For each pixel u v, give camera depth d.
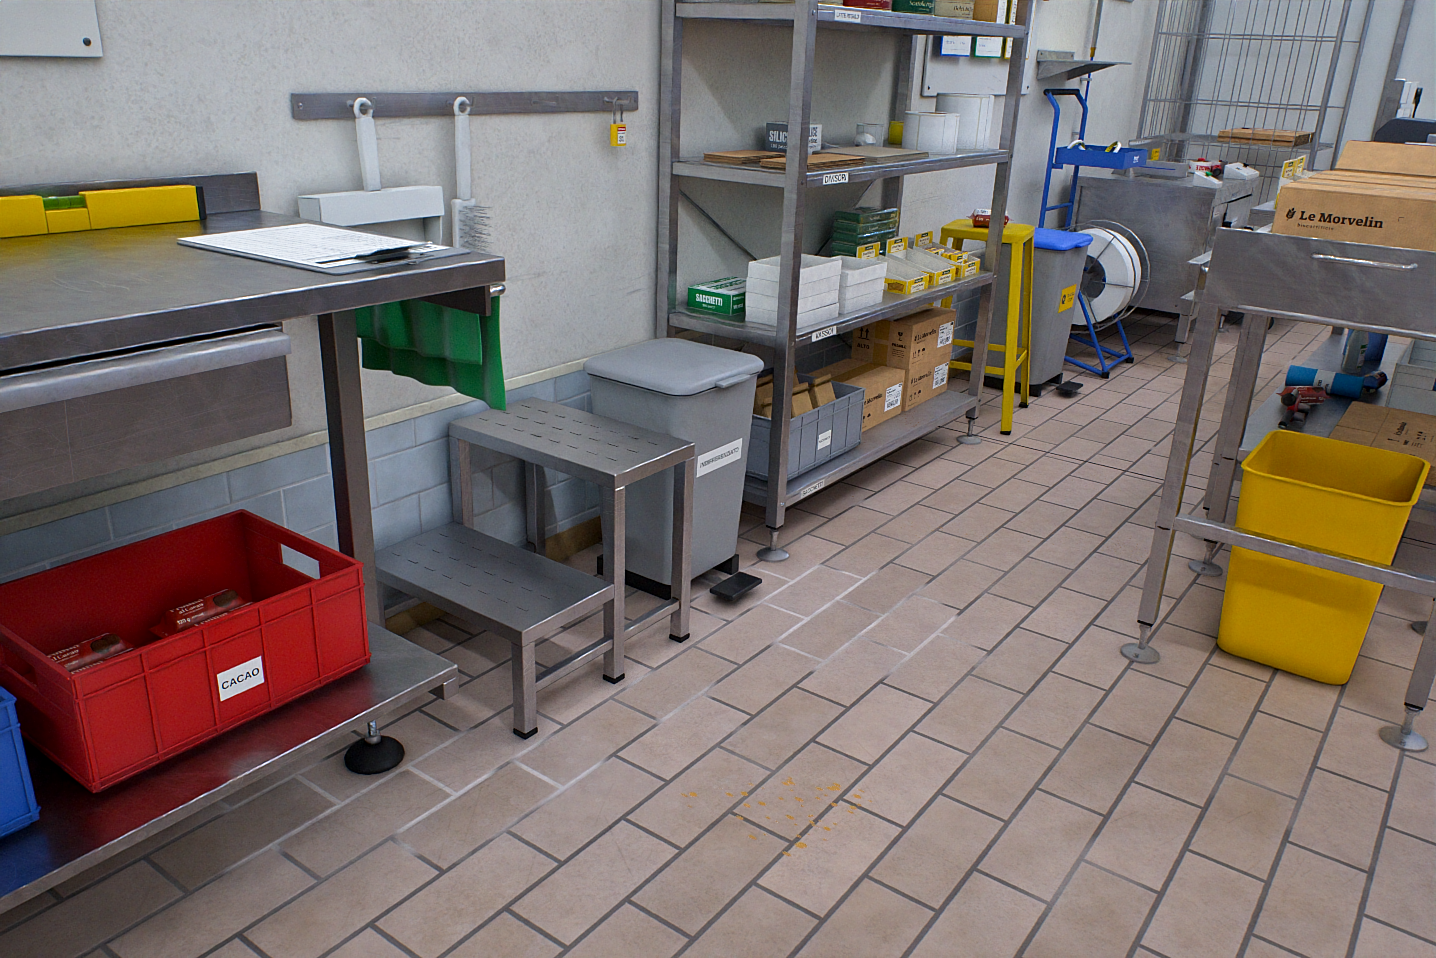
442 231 2.135
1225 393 4.264
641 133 2.528
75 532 1.698
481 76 2.119
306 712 1.511
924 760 1.960
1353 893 1.684
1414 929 1.618
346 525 1.726
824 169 2.496
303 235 1.545
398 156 2.012
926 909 1.617
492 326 1.633
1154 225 4.621
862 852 1.728
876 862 1.708
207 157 1.727
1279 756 2.014
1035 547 2.840
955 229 3.588
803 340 2.562
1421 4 5.147
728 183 2.844
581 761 1.919
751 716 2.069
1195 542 2.910
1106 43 4.824
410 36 1.970
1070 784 1.912
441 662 1.648
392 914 1.568
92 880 1.607
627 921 1.572
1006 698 2.162
